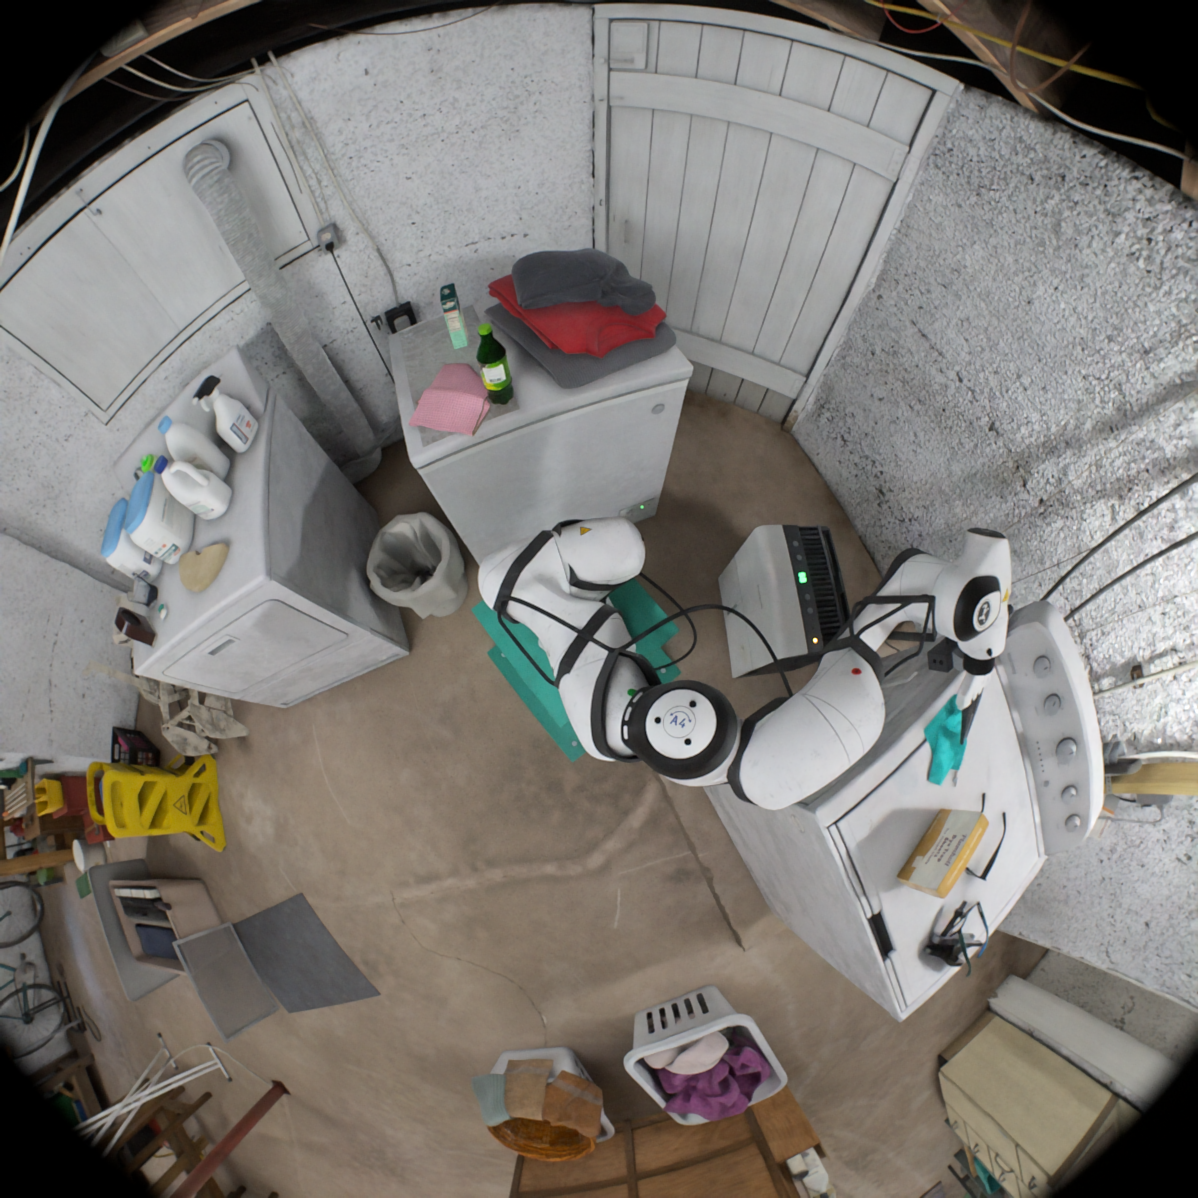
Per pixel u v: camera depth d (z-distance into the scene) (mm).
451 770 1490
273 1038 871
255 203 480
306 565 959
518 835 1425
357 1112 741
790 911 952
